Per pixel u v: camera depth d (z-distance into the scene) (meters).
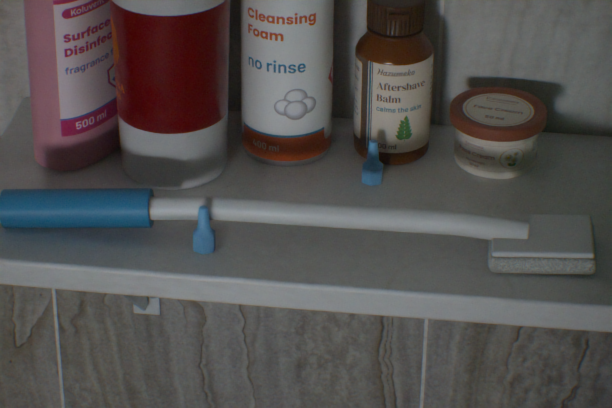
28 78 1.329
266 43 1.196
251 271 1.121
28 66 1.208
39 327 1.442
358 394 1.428
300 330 1.405
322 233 1.161
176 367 1.441
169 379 1.448
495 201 1.198
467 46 1.264
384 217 1.128
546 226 1.135
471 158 1.223
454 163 1.244
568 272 1.109
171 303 1.411
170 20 1.141
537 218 1.144
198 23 1.148
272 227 1.168
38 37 1.184
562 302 1.089
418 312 1.105
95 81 1.212
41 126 1.219
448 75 1.277
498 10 1.247
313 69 1.208
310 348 1.412
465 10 1.251
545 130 1.287
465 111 1.226
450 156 1.253
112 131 1.247
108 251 1.142
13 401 1.485
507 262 1.111
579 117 1.278
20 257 1.135
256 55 1.205
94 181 1.222
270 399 1.443
